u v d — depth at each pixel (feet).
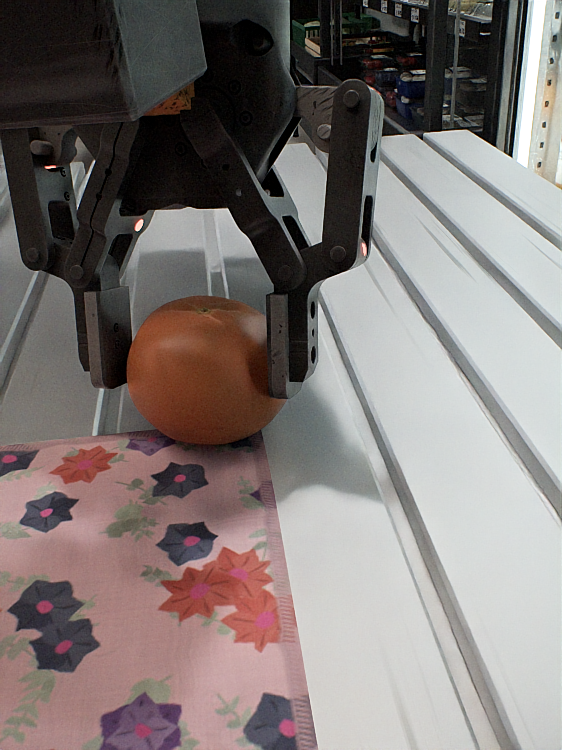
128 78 0.523
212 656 0.682
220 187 0.806
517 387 1.054
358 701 0.638
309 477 0.904
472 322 1.234
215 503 0.868
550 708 0.622
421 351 1.159
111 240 0.890
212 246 1.718
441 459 0.921
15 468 0.948
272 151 0.852
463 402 1.029
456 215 1.694
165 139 0.833
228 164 0.810
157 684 0.660
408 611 0.719
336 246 0.793
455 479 0.886
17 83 0.545
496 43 4.666
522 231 1.585
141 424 1.024
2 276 1.521
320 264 0.824
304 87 0.797
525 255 1.470
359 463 0.923
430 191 1.859
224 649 0.688
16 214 0.907
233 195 0.803
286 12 0.806
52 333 1.282
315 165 2.125
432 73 4.933
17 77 0.542
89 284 0.901
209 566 0.781
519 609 0.714
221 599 0.741
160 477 0.916
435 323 1.284
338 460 0.931
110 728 0.625
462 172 2.073
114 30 0.506
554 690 0.637
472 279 1.384
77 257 0.895
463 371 1.164
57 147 0.899
